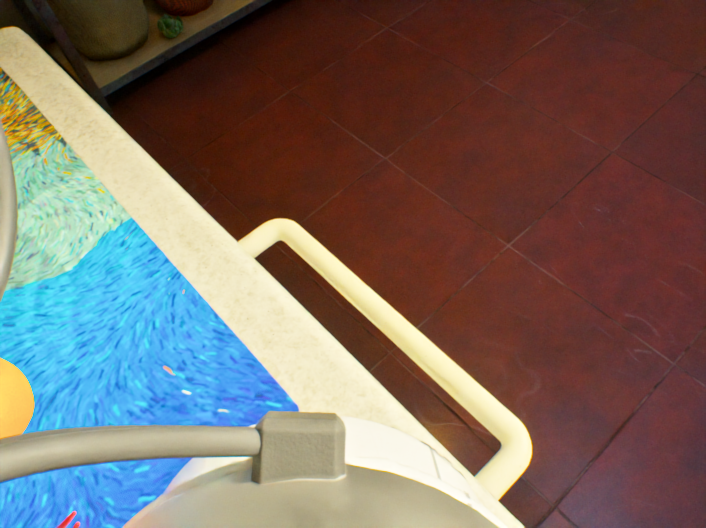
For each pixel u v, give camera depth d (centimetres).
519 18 184.2
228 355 30.5
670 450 104.6
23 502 27.1
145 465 27.5
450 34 182.9
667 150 145.9
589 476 103.6
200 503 6.5
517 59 172.7
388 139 158.7
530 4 188.0
